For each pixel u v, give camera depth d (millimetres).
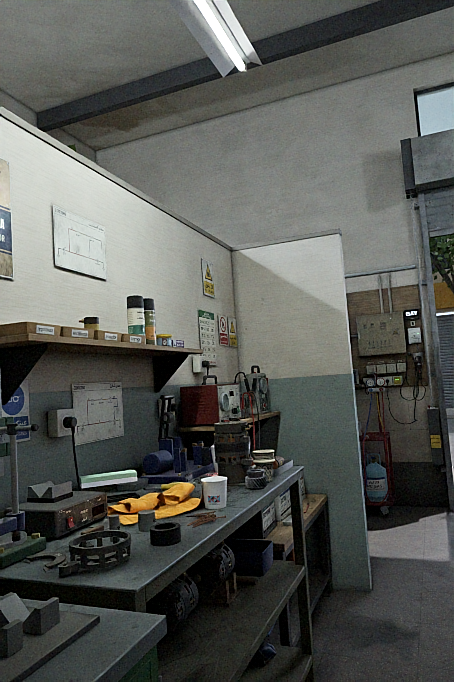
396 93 5017
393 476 4747
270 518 2386
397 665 2188
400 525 4189
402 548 3638
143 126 5822
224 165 5672
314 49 4666
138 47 4475
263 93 5321
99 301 1962
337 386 3071
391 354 4883
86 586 966
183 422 2416
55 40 4316
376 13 4118
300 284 3190
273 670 1927
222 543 1850
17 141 1633
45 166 1747
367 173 5083
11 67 4628
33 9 3955
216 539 1298
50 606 815
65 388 1735
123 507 1513
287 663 1968
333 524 3039
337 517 3033
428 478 4717
